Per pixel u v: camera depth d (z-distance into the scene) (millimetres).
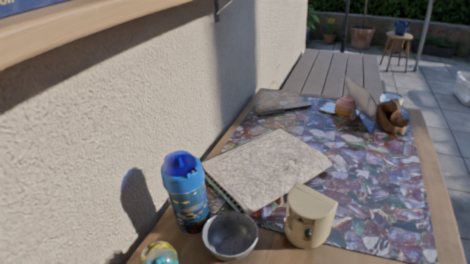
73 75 352
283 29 1403
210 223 506
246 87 1018
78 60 355
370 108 769
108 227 465
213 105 784
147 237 531
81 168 393
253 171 631
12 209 297
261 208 577
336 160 691
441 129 2120
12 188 295
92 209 425
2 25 129
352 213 547
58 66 328
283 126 840
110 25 184
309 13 4338
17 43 127
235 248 494
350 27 4212
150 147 546
